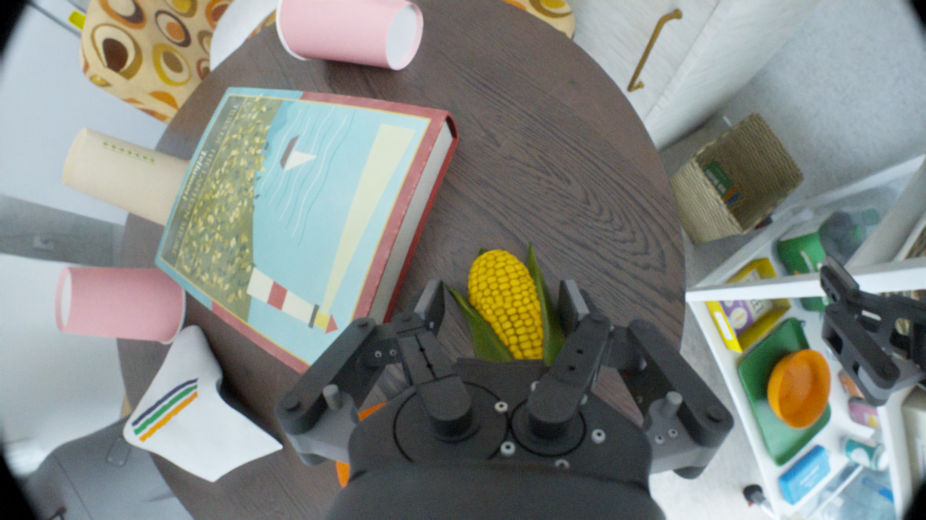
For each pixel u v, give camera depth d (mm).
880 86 244
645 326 104
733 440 575
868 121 292
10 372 238
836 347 104
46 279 377
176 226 213
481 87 230
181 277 202
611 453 60
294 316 177
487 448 65
